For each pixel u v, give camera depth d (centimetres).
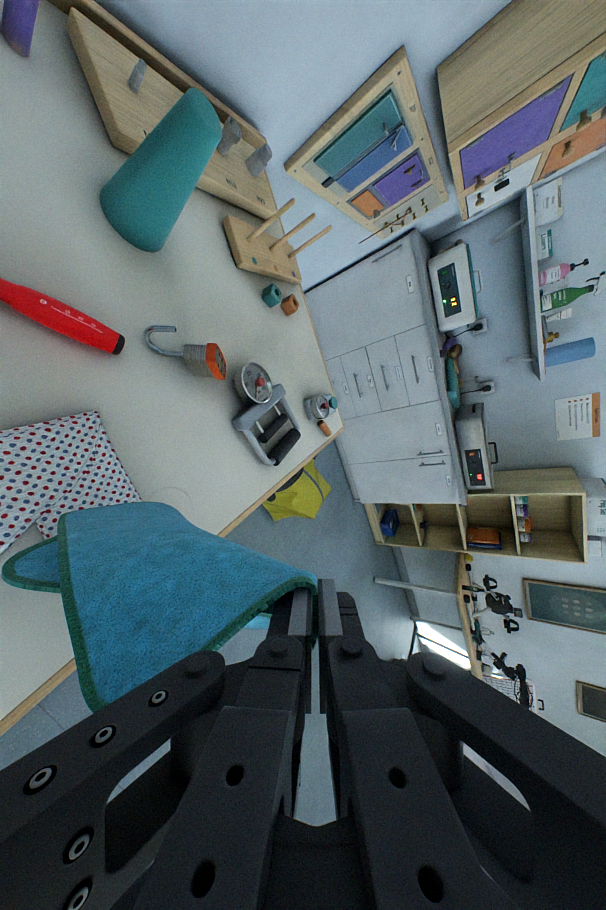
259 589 9.8
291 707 5.2
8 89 25.2
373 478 211.8
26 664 22.3
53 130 27.6
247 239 46.5
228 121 39.6
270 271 51.2
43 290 25.7
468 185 77.6
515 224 140.9
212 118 24.5
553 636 248.0
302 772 150.4
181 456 35.1
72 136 29.0
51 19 28.5
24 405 23.8
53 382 25.6
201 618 9.5
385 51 49.0
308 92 51.3
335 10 40.7
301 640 7.4
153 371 33.3
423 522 248.1
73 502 25.4
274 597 9.2
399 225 121.4
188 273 38.8
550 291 149.1
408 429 180.9
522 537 198.0
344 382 189.3
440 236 165.1
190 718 5.3
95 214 29.9
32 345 24.7
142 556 11.8
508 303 167.2
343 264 152.7
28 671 22.4
